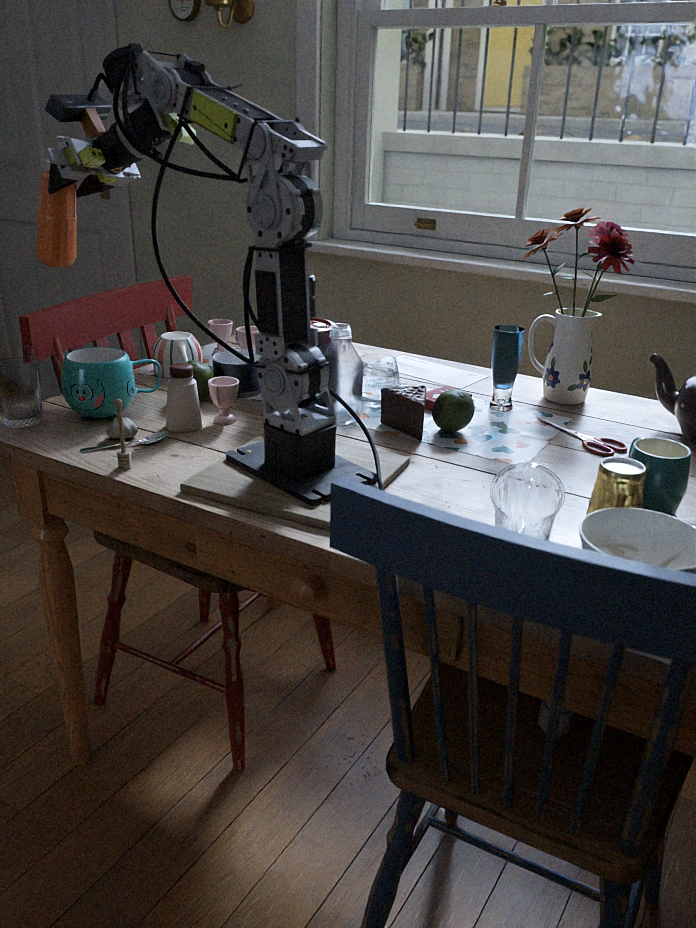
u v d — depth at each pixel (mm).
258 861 1490
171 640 2084
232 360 1604
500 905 1422
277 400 1156
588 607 798
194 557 1262
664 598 763
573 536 1087
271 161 1031
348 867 1487
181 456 1291
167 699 1881
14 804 1594
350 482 928
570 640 836
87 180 1296
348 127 2357
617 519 1024
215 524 1127
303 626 2155
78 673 1601
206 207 2620
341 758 1728
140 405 1496
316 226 1085
